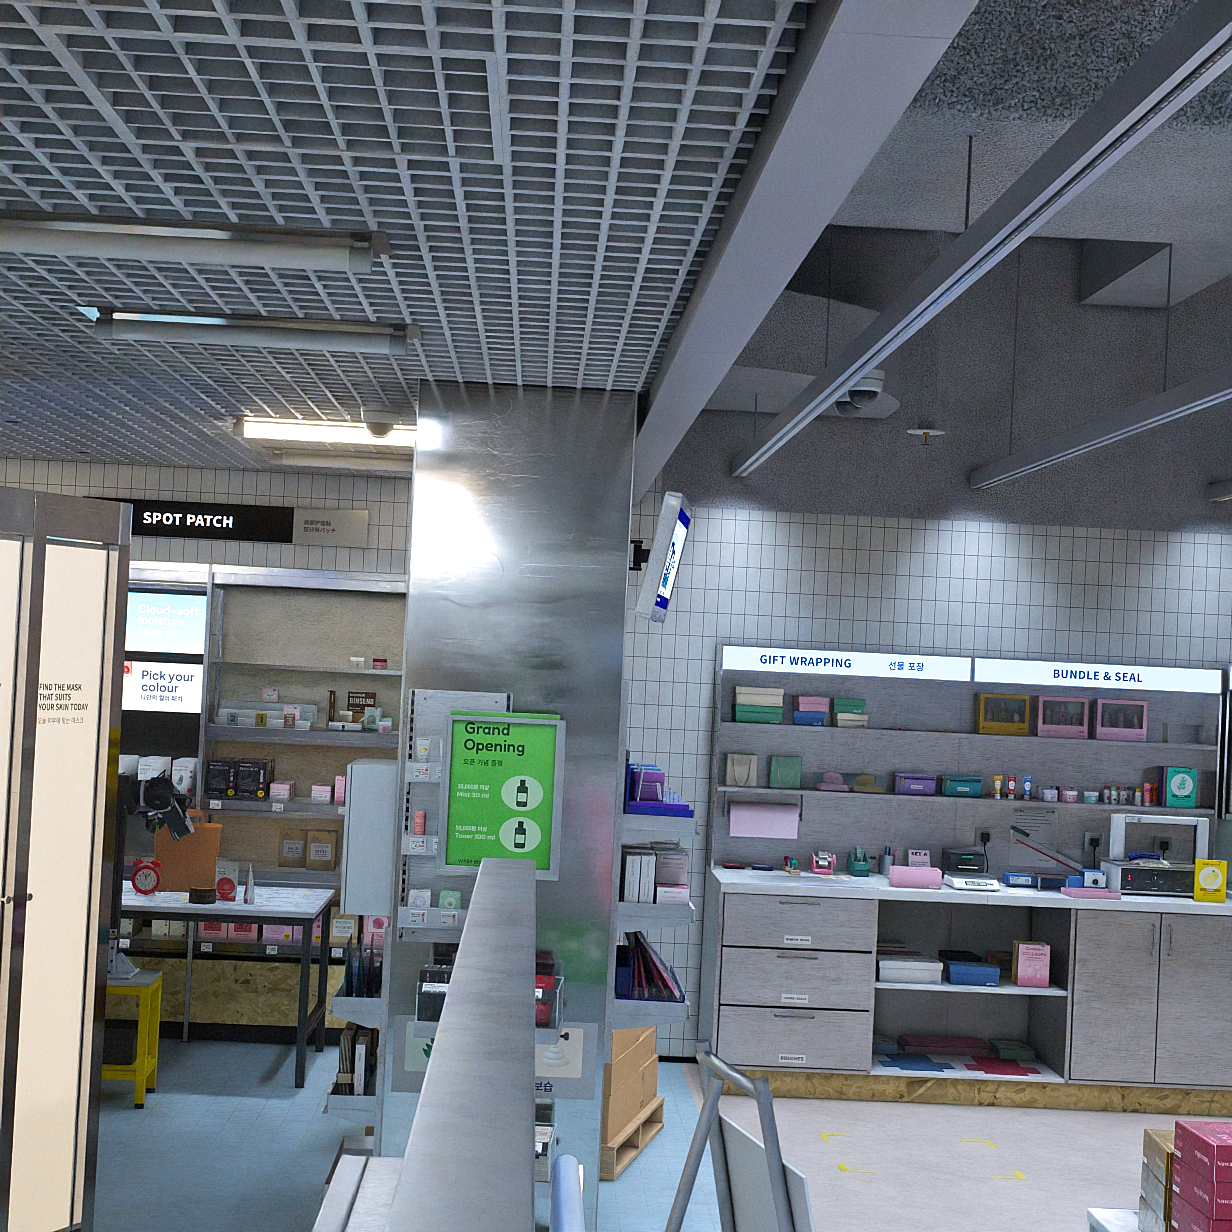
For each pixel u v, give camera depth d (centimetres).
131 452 895.8
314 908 872.8
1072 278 965.6
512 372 582.0
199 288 469.5
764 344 818.3
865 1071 885.5
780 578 958.1
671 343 507.1
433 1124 102.5
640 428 647.7
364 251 399.7
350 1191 140.6
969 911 956.6
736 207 341.8
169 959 944.7
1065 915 899.1
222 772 950.0
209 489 949.0
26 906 588.9
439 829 579.3
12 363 616.6
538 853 579.2
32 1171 595.6
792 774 940.8
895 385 887.8
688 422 617.2
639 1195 714.1
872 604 959.5
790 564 958.4
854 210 532.8
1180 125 440.6
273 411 709.0
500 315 482.7
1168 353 966.7
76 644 604.3
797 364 826.3
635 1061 774.9
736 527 957.7
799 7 253.7
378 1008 607.4
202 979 945.1
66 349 578.1
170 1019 944.3
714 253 384.2
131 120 320.4
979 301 963.8
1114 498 964.5
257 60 281.8
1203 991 889.7
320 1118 806.5
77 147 336.6
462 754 580.5
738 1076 260.1
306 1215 669.4
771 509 958.5
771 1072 887.9
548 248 402.5
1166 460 965.7
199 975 945.1
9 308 517.5
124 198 374.1
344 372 600.2
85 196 376.8
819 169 296.1
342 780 952.0
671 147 317.3
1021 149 463.4
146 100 310.6
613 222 373.5
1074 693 960.0
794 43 263.7
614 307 464.0
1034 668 937.5
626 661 954.7
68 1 260.4
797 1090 888.2
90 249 398.0
